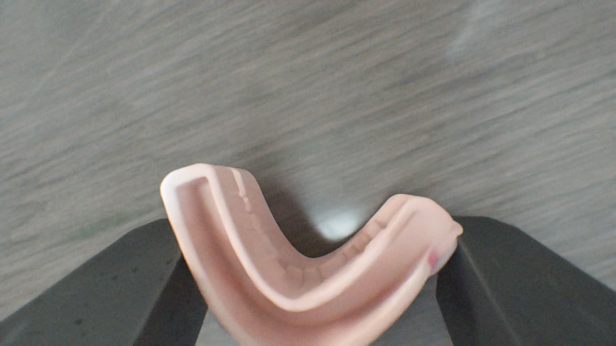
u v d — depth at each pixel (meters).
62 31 0.139
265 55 0.129
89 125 0.136
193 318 0.093
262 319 0.087
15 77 0.141
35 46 0.140
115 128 0.135
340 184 0.123
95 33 0.137
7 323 0.068
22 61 0.141
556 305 0.069
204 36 0.132
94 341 0.064
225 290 0.085
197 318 0.096
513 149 0.117
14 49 0.142
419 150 0.120
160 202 0.131
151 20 0.135
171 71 0.133
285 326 0.089
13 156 0.140
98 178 0.135
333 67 0.125
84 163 0.136
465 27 0.120
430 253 0.086
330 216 0.123
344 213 0.123
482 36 0.119
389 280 0.089
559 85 0.116
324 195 0.124
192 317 0.092
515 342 0.062
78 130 0.137
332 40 0.126
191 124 0.131
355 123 0.124
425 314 0.118
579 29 0.116
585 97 0.115
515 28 0.118
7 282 0.138
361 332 0.075
